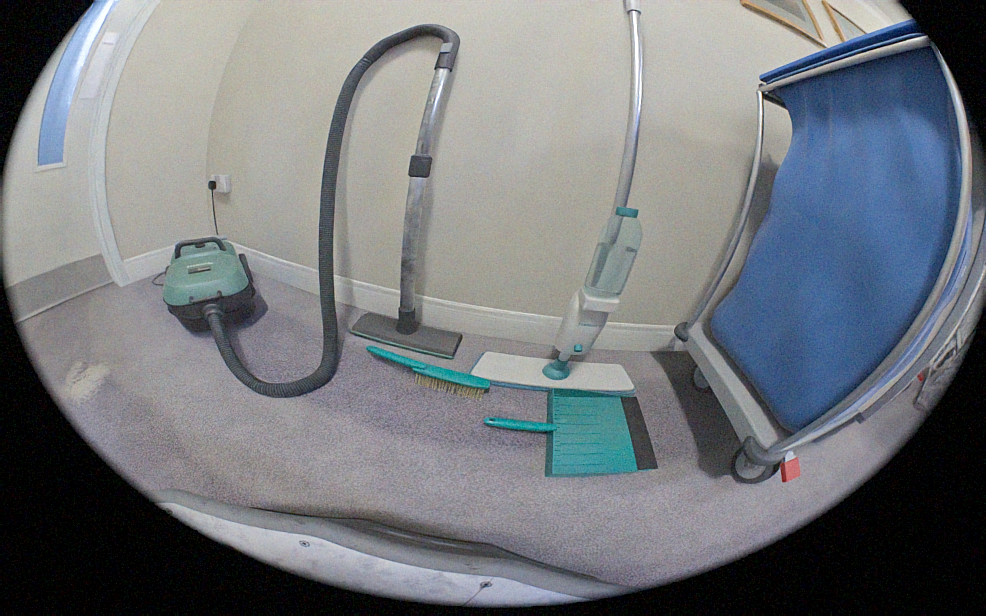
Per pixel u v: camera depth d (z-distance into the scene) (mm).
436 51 500
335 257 720
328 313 527
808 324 189
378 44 467
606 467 241
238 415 219
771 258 317
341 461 210
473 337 685
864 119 105
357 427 305
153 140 431
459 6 445
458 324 700
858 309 117
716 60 391
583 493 183
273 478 112
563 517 128
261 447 171
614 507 135
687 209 527
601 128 509
